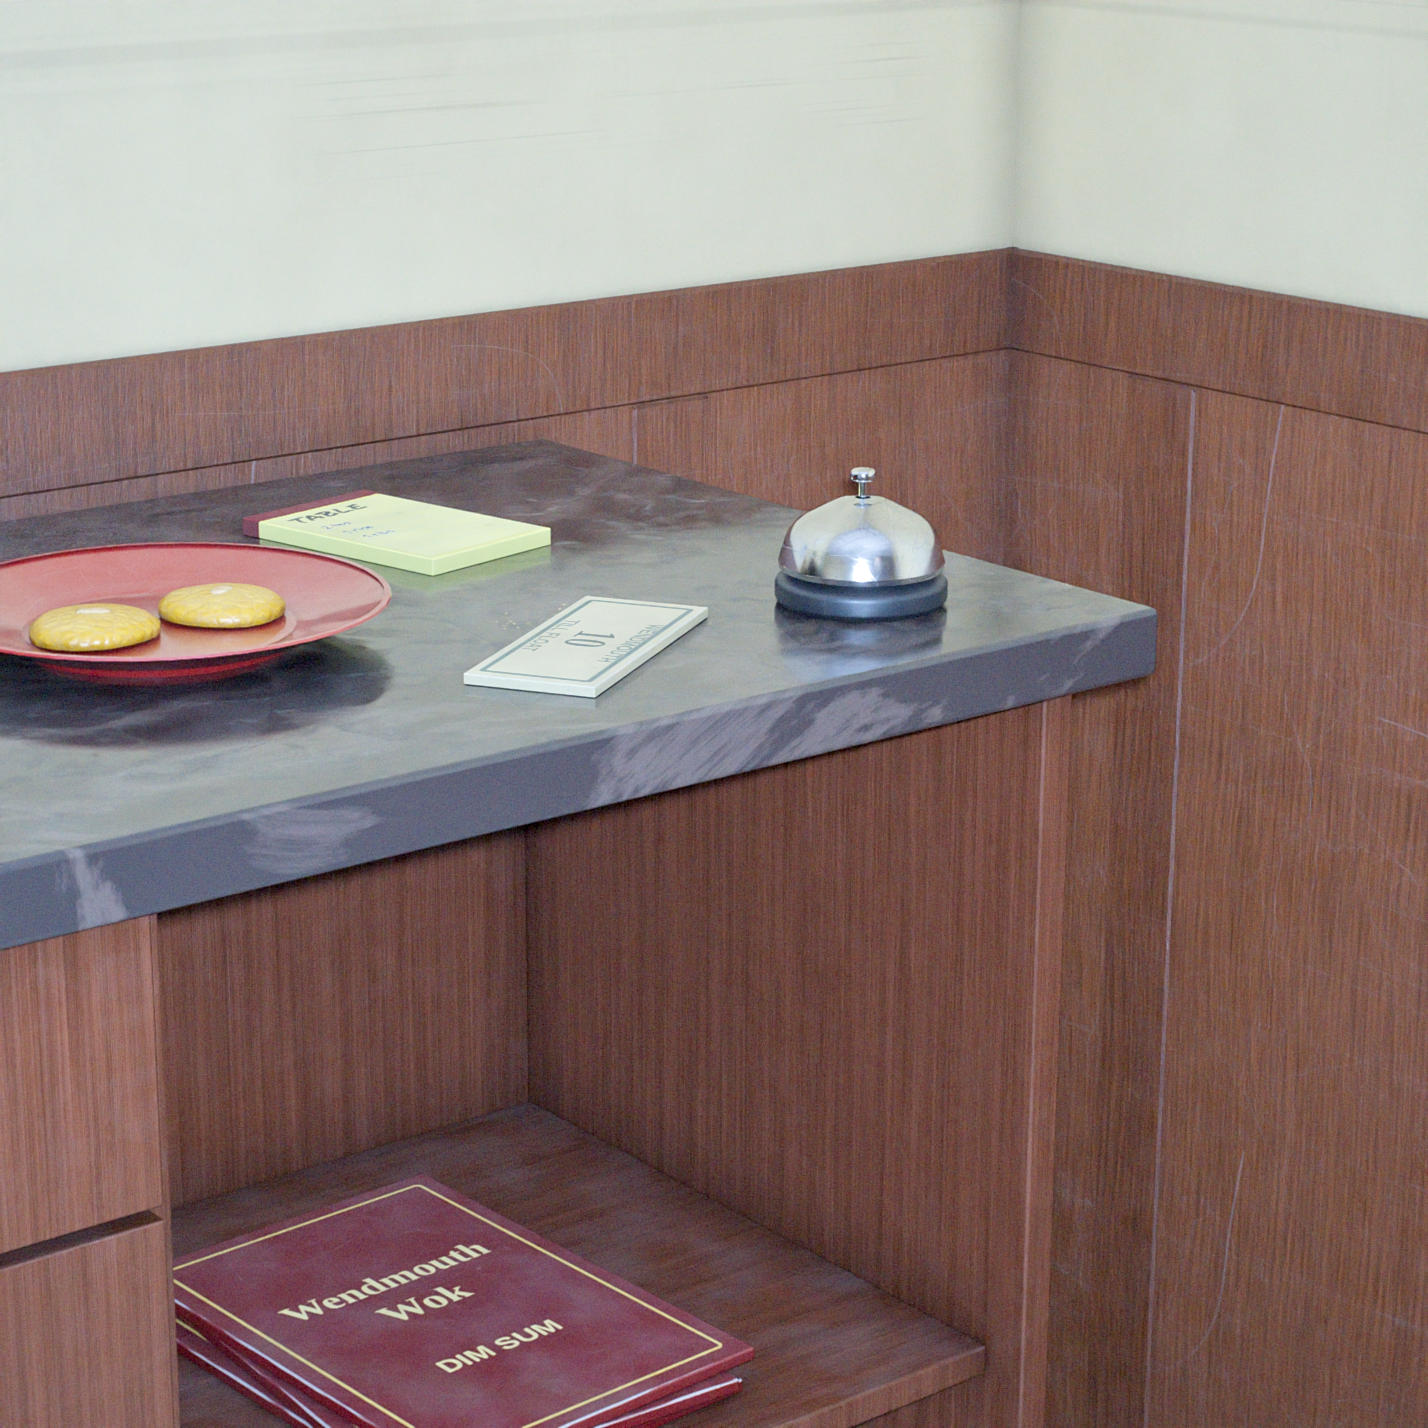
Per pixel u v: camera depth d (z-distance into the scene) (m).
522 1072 2.089
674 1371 1.699
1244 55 2.052
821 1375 1.746
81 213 1.798
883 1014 1.802
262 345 1.880
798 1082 1.873
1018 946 1.705
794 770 1.826
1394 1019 2.086
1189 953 2.220
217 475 1.882
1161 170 2.123
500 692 1.480
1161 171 2.123
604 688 1.482
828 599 1.598
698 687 1.489
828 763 1.801
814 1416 1.707
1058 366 2.220
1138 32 2.118
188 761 1.379
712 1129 1.947
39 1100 1.314
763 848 1.860
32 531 1.774
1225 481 2.119
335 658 1.533
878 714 1.524
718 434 2.109
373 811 1.355
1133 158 2.141
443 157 1.937
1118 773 2.240
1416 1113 2.085
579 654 1.522
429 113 1.924
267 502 1.843
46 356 1.804
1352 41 1.983
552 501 1.849
